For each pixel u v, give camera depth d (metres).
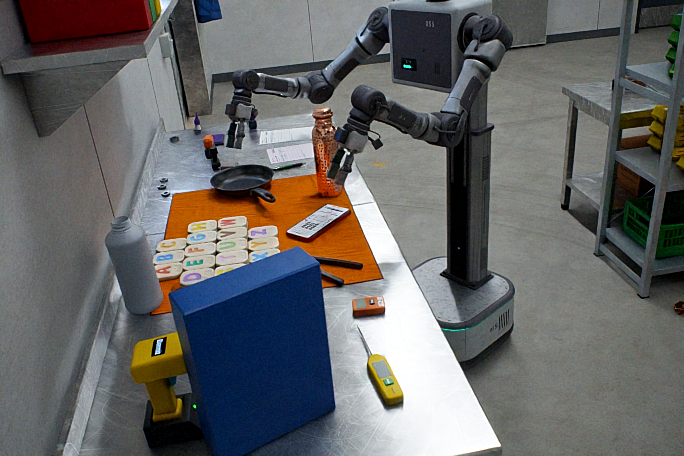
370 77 6.670
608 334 2.598
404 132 1.760
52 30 1.155
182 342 0.931
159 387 1.015
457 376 1.141
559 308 2.786
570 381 2.372
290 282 0.938
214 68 6.947
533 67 6.514
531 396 2.319
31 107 1.147
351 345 1.246
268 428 1.020
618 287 2.891
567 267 3.077
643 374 2.371
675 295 2.799
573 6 7.306
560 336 2.613
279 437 1.044
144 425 1.029
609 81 3.351
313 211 1.801
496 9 7.045
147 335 1.330
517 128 4.904
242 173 2.062
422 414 1.064
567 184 3.517
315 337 1.005
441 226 3.562
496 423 2.216
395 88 6.207
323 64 7.123
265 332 0.946
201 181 2.074
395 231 3.553
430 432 1.027
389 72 6.796
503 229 3.473
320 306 0.987
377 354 1.187
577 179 3.505
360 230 1.674
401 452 0.994
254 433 1.008
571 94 3.259
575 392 2.318
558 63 6.582
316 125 1.794
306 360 1.012
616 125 2.832
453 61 1.933
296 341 0.986
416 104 5.676
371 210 1.778
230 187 1.996
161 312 1.402
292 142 2.343
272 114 5.758
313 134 1.804
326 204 1.802
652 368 2.396
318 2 6.820
